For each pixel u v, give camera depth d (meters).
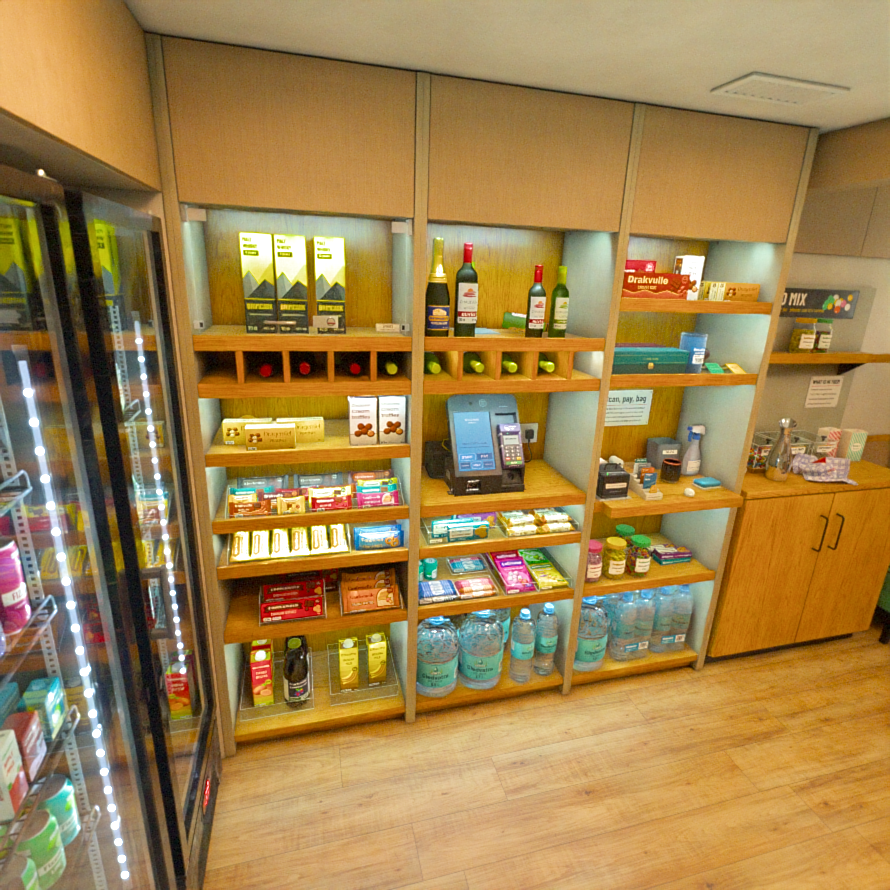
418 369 1.707
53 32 0.784
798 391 2.661
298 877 1.587
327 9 1.139
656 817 1.810
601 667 2.355
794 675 2.497
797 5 1.040
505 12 1.119
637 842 1.727
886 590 2.722
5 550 0.803
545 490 2.043
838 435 2.652
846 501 2.385
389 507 1.840
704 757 2.046
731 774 1.980
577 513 2.104
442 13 1.135
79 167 1.047
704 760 2.033
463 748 2.040
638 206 1.743
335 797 1.831
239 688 2.139
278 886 1.562
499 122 1.555
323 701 2.106
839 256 2.511
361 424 1.751
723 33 1.171
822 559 2.458
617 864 1.660
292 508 1.771
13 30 0.670
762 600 2.434
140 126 1.214
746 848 1.723
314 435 1.799
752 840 1.749
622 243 1.762
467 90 1.508
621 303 1.830
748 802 1.876
